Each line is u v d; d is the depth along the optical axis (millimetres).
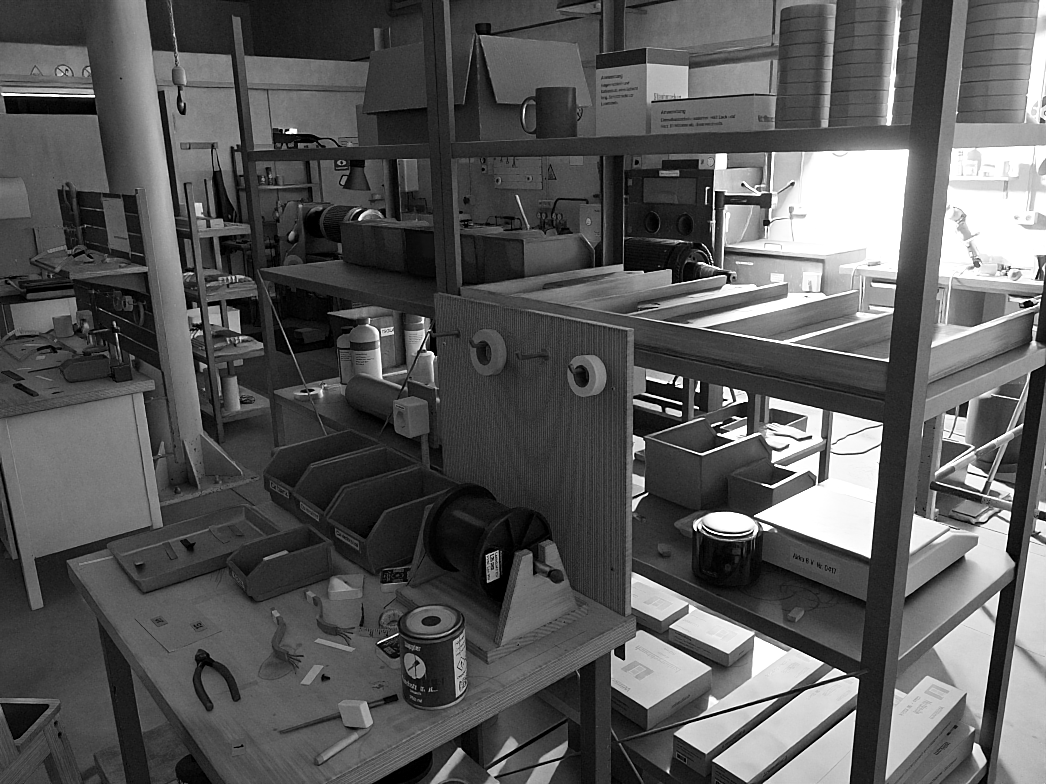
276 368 2616
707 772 1523
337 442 2029
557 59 1888
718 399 4931
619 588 1427
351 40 10843
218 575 1611
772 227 6668
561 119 1639
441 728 1185
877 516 1110
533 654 1333
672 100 1607
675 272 4745
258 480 4381
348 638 1390
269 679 1286
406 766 1840
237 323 6735
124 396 3232
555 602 1382
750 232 6647
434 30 1631
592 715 1467
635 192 6833
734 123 1522
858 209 6099
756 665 1846
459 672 1214
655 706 1648
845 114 1370
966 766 1533
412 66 1900
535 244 1957
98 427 3192
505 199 9105
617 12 1913
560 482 1494
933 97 956
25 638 2974
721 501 1698
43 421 3065
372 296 2019
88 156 5741
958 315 5248
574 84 1911
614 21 1925
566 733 2243
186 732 1181
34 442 3059
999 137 1073
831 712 1610
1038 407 1397
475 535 1369
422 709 1207
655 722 1658
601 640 1384
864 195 6045
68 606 3182
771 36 6294
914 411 1052
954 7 925
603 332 1338
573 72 1915
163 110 8148
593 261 2089
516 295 1632
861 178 6038
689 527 1592
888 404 1068
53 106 11436
